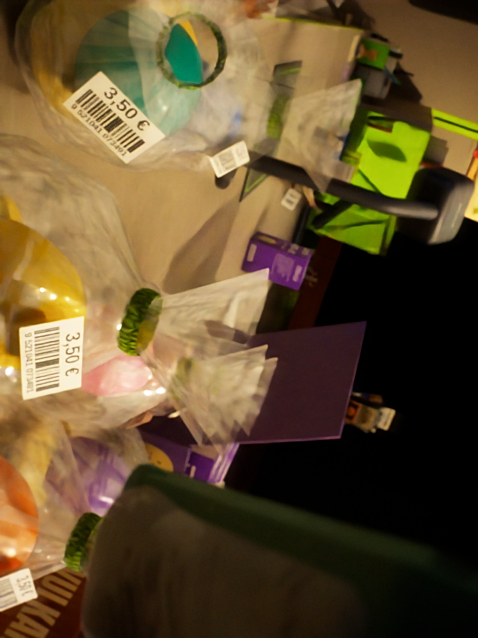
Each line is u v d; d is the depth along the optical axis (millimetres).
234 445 916
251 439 655
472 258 10056
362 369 9210
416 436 8054
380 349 9896
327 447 7413
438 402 8931
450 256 10153
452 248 10087
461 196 742
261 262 1124
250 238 1119
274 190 1198
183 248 698
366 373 9139
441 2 522
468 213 2665
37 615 440
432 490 7174
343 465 7193
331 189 712
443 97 2463
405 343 10302
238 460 6030
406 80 2478
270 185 1130
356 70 2006
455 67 2401
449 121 2582
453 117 2484
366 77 1981
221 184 728
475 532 6710
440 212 734
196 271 801
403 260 10421
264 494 6474
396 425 8163
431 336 10793
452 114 2481
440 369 9822
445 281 10356
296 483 6738
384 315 10940
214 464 700
